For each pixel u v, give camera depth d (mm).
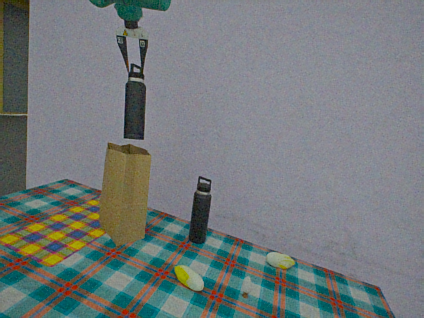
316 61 1287
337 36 1246
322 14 1256
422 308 1263
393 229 1264
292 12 1296
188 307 865
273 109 1377
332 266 1372
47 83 1841
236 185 1488
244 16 1370
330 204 1341
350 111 1265
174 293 913
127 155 1073
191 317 828
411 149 1204
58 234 1103
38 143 1933
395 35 1174
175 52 1514
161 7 785
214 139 1499
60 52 1775
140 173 1136
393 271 1284
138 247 1130
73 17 1710
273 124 1386
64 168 1880
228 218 1526
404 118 1199
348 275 1352
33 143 1949
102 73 1688
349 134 1277
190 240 1260
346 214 1322
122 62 1632
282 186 1407
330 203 1340
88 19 1675
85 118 1771
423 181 1203
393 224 1261
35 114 1910
